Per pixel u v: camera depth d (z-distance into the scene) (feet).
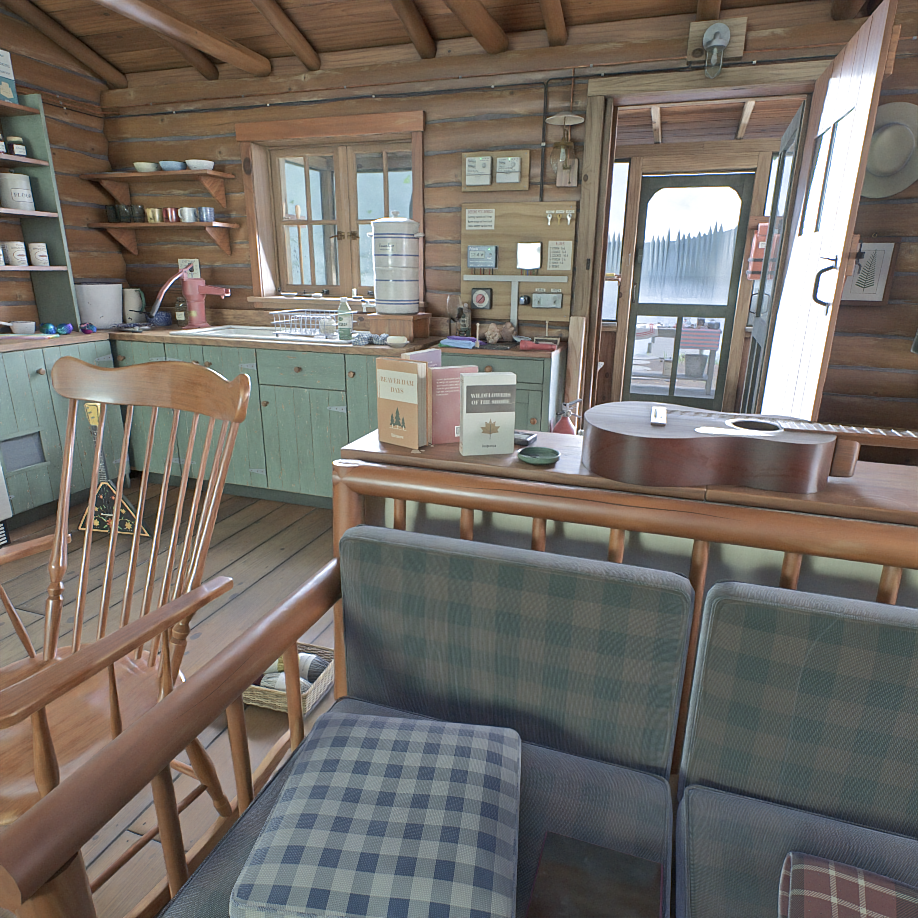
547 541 4.177
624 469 3.802
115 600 7.806
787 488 3.680
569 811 3.180
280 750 5.074
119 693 4.116
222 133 11.290
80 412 10.493
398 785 2.997
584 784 3.360
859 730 3.087
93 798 2.404
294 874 2.574
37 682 2.897
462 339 9.551
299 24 9.929
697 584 3.635
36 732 2.953
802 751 3.216
